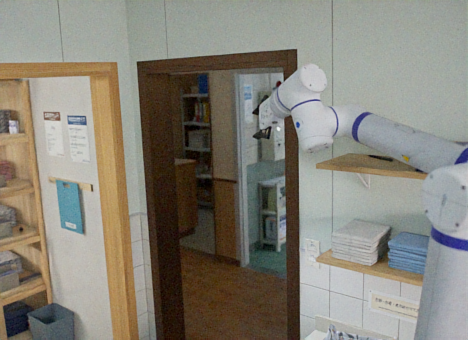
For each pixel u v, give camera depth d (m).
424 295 1.077
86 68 2.370
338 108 1.491
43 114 3.226
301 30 1.888
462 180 0.935
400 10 1.631
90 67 2.387
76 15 2.306
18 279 3.528
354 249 1.634
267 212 5.404
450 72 1.562
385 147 1.344
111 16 2.462
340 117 1.473
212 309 4.113
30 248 3.663
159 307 2.758
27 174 3.496
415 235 1.640
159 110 2.601
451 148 1.174
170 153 2.721
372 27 1.704
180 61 2.327
